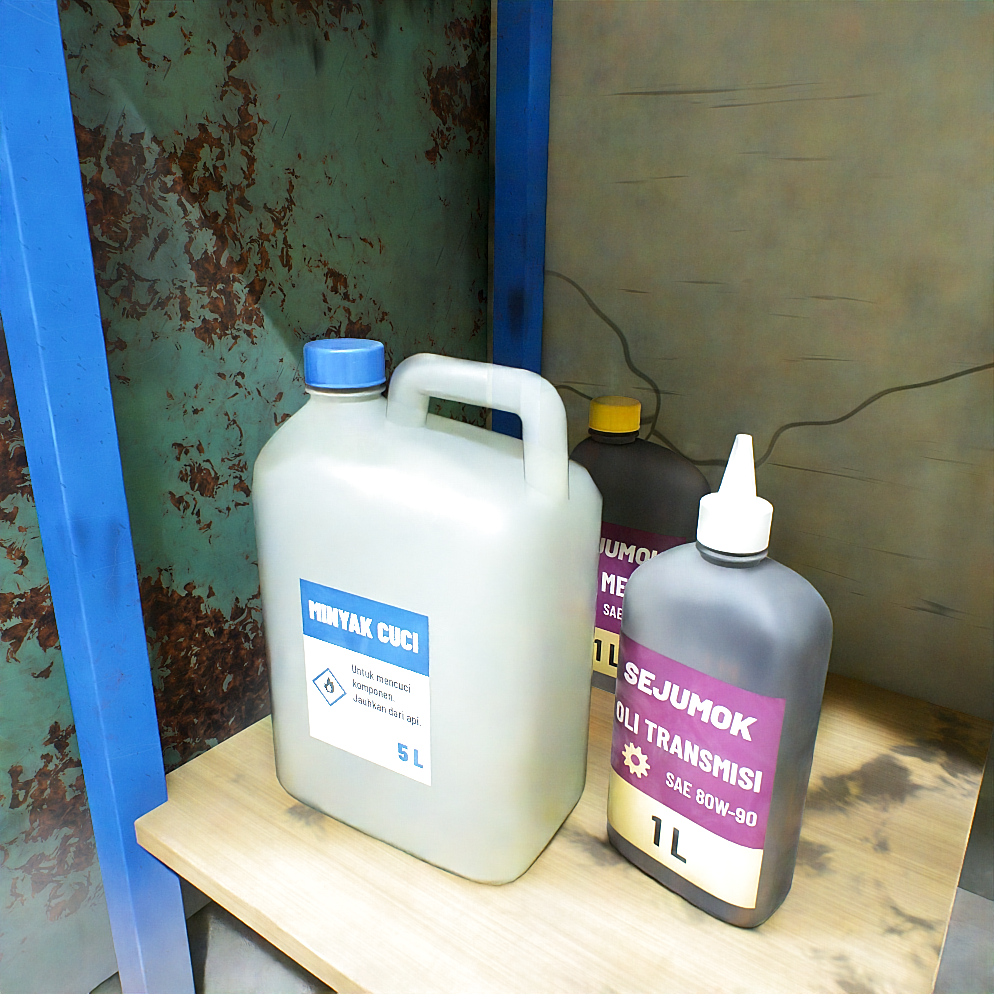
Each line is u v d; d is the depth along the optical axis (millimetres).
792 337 666
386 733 462
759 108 636
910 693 685
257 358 607
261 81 563
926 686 676
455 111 729
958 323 596
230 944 640
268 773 561
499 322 775
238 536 626
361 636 451
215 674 635
